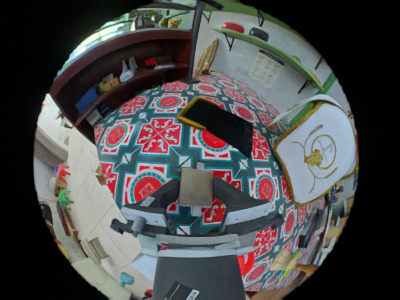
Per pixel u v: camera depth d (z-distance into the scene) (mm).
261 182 162
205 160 165
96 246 309
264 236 116
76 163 644
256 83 653
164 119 190
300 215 134
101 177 608
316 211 137
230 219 56
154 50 451
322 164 66
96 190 632
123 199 118
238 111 240
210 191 117
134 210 57
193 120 188
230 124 208
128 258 411
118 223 56
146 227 56
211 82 309
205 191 116
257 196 150
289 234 111
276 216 57
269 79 506
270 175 172
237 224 58
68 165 562
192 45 138
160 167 150
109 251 364
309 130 86
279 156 177
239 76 723
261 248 103
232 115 222
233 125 208
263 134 220
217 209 135
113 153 145
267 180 166
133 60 383
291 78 304
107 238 445
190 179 120
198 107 213
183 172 122
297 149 127
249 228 52
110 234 484
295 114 522
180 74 741
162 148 163
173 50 490
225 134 191
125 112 190
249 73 612
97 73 228
